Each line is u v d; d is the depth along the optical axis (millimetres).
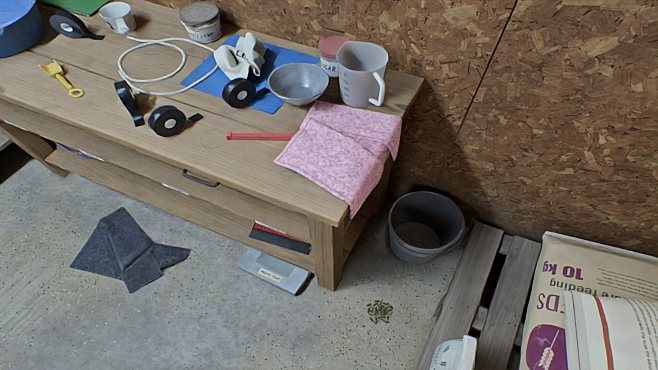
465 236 1689
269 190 912
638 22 782
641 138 997
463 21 928
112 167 1722
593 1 782
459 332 1365
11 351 1462
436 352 1255
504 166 1296
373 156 946
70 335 1490
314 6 1067
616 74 885
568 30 847
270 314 1531
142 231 1722
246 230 1554
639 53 829
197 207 1611
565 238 1316
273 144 985
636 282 1145
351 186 904
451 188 1527
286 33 1193
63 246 1689
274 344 1470
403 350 1457
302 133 976
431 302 1553
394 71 1128
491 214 1565
